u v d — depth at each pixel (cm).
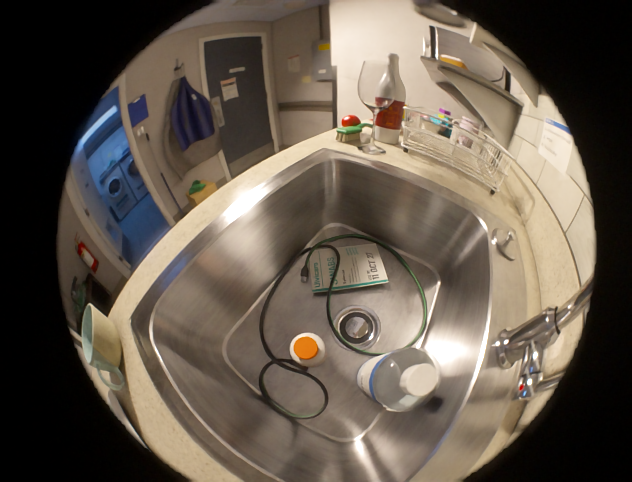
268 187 27.3
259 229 27.4
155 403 5.9
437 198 27.1
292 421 17.9
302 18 68.7
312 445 12.5
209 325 23.6
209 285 22.0
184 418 6.3
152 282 16.1
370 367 18.1
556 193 9.0
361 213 40.1
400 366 13.3
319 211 40.8
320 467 7.5
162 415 5.2
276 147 256.5
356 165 32.8
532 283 13.6
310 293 34.3
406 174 29.8
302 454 9.5
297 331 29.5
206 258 20.3
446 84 53.7
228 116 157.8
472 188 29.3
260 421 13.4
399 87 27.9
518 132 21.5
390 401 11.2
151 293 14.9
